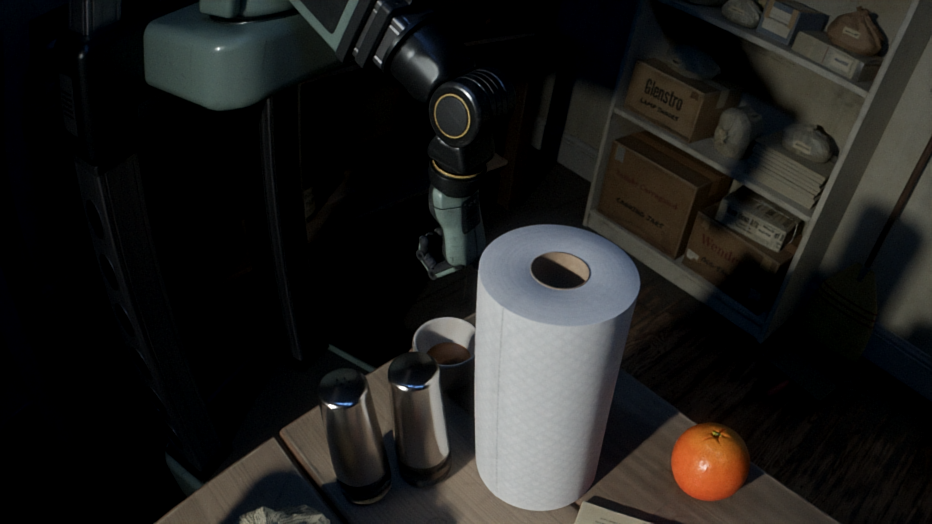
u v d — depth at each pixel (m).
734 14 1.660
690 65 1.839
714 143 1.969
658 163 2.013
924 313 2.133
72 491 0.734
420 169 1.807
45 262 0.811
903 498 1.867
